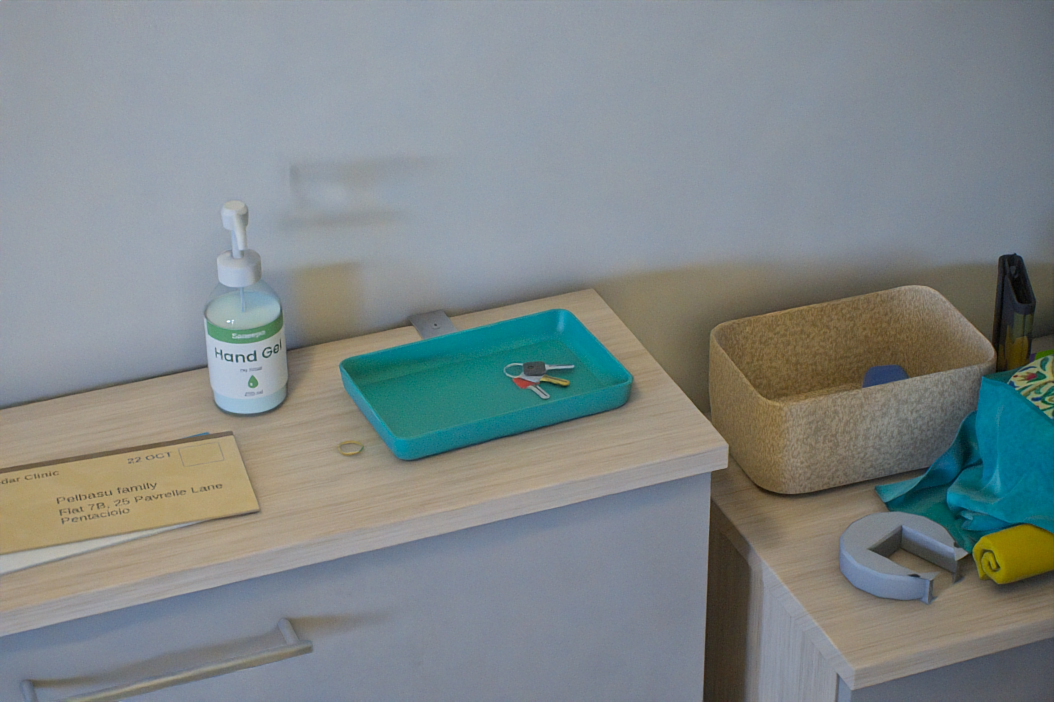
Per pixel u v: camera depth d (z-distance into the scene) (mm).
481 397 1831
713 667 2064
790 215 2032
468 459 1765
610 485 1752
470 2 1825
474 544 1751
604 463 1755
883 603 1845
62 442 1801
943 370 2069
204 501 1719
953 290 2137
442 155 1883
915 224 2084
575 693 1860
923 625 1820
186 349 1890
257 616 1714
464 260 1939
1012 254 2057
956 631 1812
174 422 1821
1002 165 2085
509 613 1796
